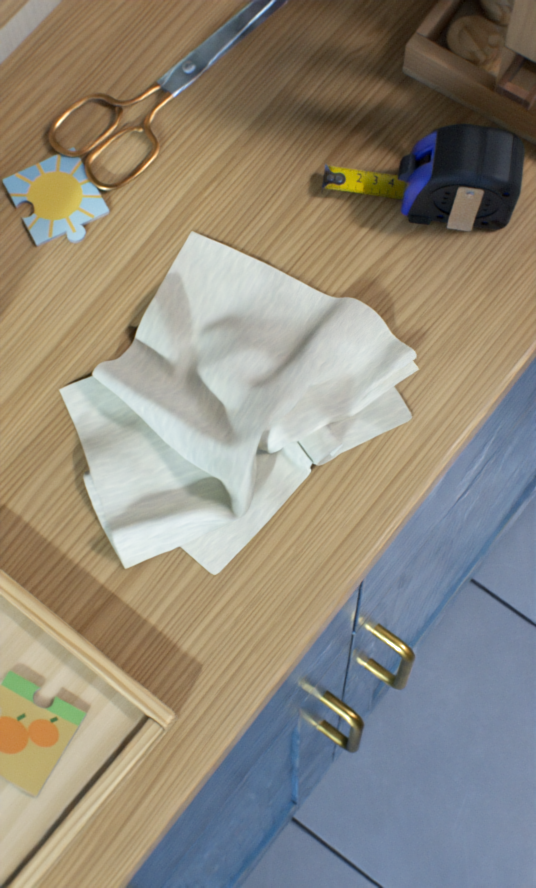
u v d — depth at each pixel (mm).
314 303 945
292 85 1001
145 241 963
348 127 989
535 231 961
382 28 1015
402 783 1682
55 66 1009
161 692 865
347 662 1150
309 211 969
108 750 850
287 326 936
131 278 954
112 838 837
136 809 843
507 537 1777
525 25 887
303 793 1530
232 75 1004
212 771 866
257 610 880
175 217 969
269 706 933
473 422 918
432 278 951
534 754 1691
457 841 1660
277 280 951
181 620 879
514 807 1672
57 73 1007
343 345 918
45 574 889
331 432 901
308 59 1007
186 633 876
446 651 1732
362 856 1656
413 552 1078
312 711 1150
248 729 917
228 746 859
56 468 912
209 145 986
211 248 959
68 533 898
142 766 851
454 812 1671
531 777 1683
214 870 1327
